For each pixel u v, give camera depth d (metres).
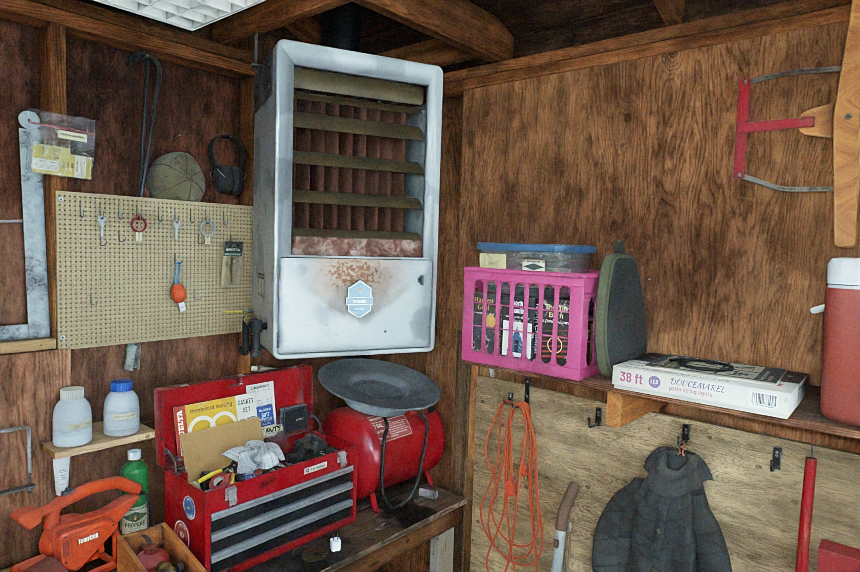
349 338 1.780
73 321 1.643
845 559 1.357
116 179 1.791
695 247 1.617
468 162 2.103
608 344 1.488
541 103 1.908
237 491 1.574
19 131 1.582
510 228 1.999
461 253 2.137
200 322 1.927
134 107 1.816
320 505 1.813
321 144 1.818
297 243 1.708
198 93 1.967
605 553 1.672
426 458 2.153
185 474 1.665
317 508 1.804
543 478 1.935
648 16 1.776
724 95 1.558
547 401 1.916
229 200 2.079
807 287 1.452
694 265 1.620
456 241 2.273
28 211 1.592
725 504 1.579
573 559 1.874
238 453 1.683
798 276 1.463
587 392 1.943
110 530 1.578
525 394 1.966
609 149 1.766
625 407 1.479
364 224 1.983
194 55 1.856
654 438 1.696
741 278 1.546
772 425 1.597
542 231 1.920
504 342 1.641
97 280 1.682
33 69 1.611
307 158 1.710
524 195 1.960
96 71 1.729
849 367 1.165
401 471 2.062
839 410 1.181
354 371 2.199
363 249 1.790
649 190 1.693
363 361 2.297
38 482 1.601
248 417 1.885
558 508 1.808
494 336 1.661
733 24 1.548
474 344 1.706
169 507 1.634
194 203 1.884
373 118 1.909
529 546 1.978
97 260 1.679
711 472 1.599
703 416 1.711
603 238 1.787
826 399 1.201
